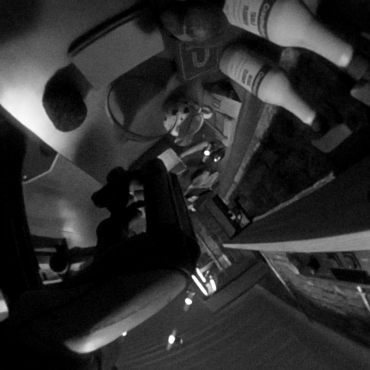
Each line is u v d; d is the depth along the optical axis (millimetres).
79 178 1599
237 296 1303
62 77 176
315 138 252
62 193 1586
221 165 909
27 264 480
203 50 248
